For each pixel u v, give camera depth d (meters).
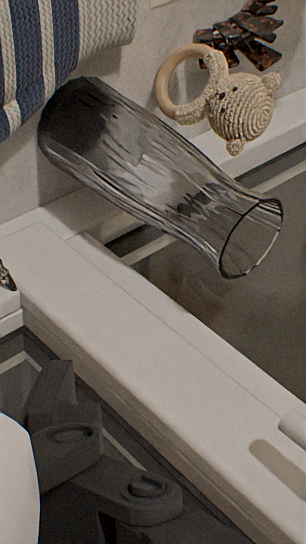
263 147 0.799
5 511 0.101
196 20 0.699
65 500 0.144
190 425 0.493
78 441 0.146
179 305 0.607
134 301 0.574
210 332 0.586
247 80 0.628
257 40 0.778
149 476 0.137
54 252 0.608
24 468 0.113
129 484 0.138
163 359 0.533
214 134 0.796
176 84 0.728
